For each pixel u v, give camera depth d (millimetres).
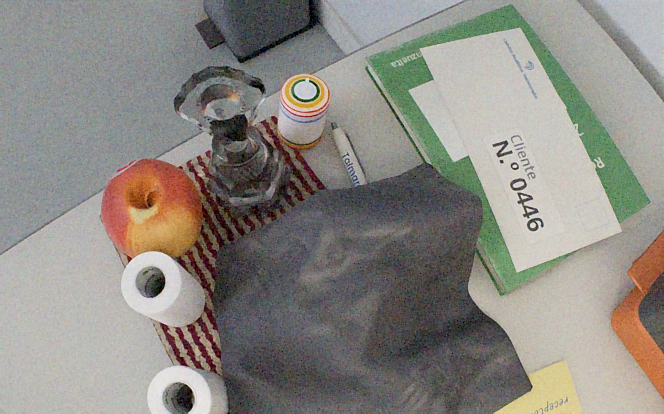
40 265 436
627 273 383
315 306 361
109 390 401
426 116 455
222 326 406
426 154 451
